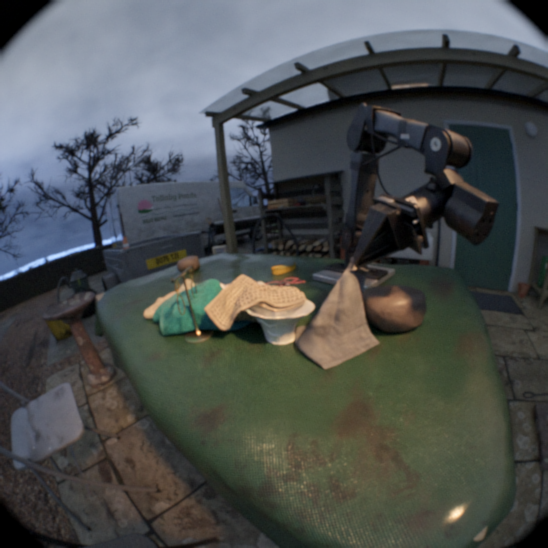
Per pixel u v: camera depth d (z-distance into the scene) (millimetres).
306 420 190
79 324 1011
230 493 149
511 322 1144
